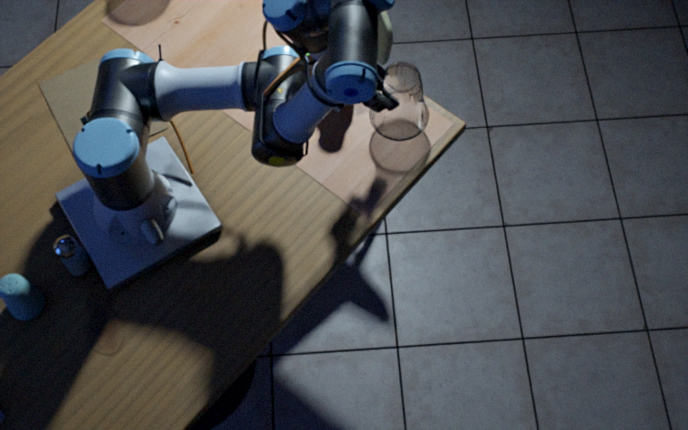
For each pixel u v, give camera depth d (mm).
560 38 2466
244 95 1234
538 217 2204
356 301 2104
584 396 1991
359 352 2045
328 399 1994
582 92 2379
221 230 1375
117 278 1318
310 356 2042
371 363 2032
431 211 2215
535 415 1973
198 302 1319
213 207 1394
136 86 1243
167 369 1271
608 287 2114
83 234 1353
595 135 2315
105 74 1259
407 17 2507
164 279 1337
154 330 1299
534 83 2395
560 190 2239
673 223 2192
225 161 1433
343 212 1387
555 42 2459
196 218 1364
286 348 2051
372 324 2077
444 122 1463
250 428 1965
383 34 1651
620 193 2233
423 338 2059
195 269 1344
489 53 2444
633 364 2024
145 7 1585
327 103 1081
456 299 2104
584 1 2527
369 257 2158
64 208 1375
